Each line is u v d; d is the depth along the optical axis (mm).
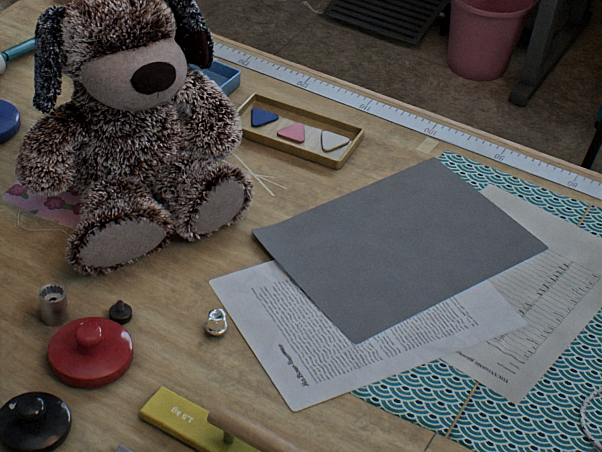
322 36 3062
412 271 1327
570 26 3053
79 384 1170
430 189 1450
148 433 1134
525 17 2785
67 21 1254
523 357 1227
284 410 1162
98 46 1241
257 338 1238
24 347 1220
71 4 1266
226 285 1302
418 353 1226
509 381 1199
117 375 1179
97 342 1174
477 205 1426
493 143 1532
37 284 1296
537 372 1210
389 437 1138
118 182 1331
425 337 1245
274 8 3172
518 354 1230
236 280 1309
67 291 1289
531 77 2803
